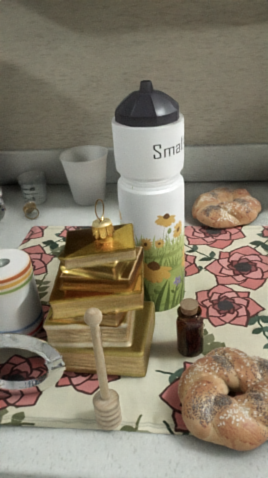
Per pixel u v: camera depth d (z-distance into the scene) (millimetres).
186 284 507
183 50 653
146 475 323
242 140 709
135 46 658
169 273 448
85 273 364
